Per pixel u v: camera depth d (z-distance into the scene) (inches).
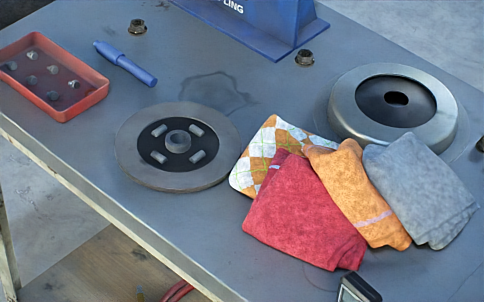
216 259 48.96
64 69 59.56
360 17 122.97
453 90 59.99
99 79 58.01
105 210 53.02
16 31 62.63
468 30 122.27
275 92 58.97
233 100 58.23
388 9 124.71
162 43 62.16
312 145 52.36
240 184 51.84
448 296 47.69
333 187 49.16
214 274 48.22
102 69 59.94
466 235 50.84
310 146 52.07
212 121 56.03
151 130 55.41
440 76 60.98
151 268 80.85
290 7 60.00
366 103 56.55
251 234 49.79
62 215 95.31
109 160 53.94
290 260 49.12
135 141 54.50
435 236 49.46
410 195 49.80
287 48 61.82
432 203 50.28
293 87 59.40
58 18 63.85
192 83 59.26
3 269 74.13
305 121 57.11
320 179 50.31
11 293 75.92
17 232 93.32
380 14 123.74
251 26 63.44
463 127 57.23
